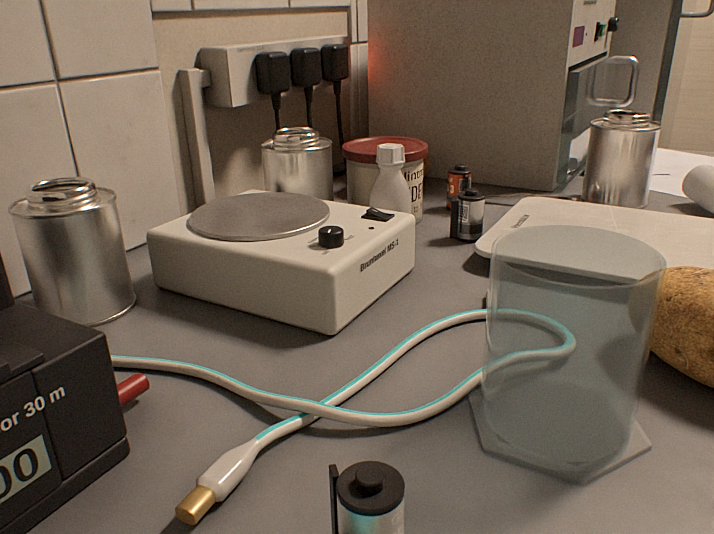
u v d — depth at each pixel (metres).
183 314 0.433
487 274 0.485
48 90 0.452
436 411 0.317
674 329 0.330
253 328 0.412
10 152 0.436
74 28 0.460
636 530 0.248
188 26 0.564
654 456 0.288
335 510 0.233
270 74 0.594
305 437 0.307
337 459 0.291
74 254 0.396
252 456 0.281
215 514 0.261
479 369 0.338
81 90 0.475
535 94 0.658
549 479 0.276
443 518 0.256
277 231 0.431
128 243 0.544
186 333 0.407
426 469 0.284
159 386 0.351
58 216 0.383
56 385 0.252
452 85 0.701
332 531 0.244
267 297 0.411
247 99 0.601
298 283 0.391
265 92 0.605
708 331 0.315
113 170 0.515
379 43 0.727
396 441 0.302
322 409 0.307
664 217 0.547
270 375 0.359
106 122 0.500
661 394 0.333
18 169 0.443
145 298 0.458
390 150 0.509
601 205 0.583
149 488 0.276
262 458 0.293
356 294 0.410
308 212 0.469
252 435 0.309
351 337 0.398
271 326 0.414
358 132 0.864
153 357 0.380
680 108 1.714
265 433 0.293
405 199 0.523
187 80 0.560
